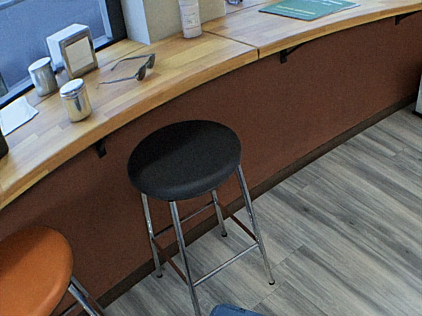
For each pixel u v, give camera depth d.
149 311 1.694
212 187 1.167
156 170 1.160
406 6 1.284
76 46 0.914
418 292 1.730
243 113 1.595
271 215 1.956
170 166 1.167
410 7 1.303
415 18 1.903
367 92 2.091
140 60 1.016
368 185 2.062
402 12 1.296
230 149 1.204
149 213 1.464
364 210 1.971
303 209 1.975
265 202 2.002
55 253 1.012
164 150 1.209
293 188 2.051
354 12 1.192
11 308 0.923
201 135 1.242
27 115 0.904
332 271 1.787
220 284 1.758
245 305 1.704
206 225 1.872
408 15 1.737
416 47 2.107
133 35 1.118
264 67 1.498
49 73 0.924
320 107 1.909
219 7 1.157
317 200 2.006
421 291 1.732
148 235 1.552
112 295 1.691
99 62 1.045
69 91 0.778
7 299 0.936
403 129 2.328
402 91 2.328
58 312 1.511
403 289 1.738
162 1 0.998
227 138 1.233
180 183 1.132
